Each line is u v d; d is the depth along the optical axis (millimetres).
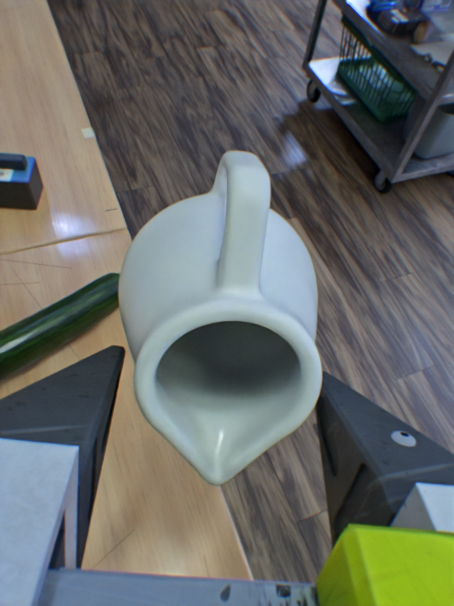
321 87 1955
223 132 1969
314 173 1891
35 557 59
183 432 117
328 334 1482
